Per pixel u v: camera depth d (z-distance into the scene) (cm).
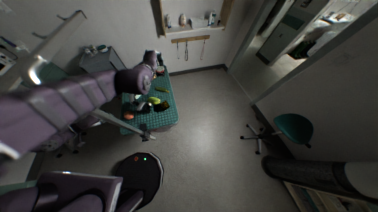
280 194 109.8
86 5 94.0
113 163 128.2
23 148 9.8
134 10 107.9
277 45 204.8
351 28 63.0
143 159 109.2
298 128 88.6
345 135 76.7
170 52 166.3
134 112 80.8
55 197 36.6
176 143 142.1
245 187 114.3
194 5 117.5
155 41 144.2
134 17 113.4
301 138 84.3
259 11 122.0
